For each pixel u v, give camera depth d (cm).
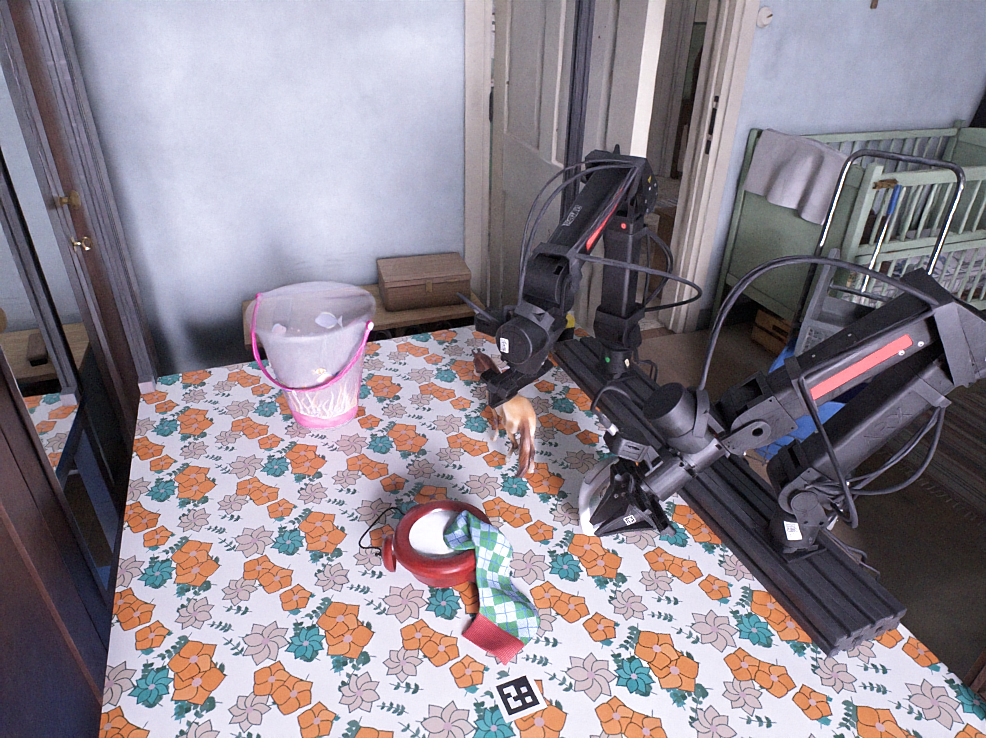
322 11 190.3
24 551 77.7
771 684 75.5
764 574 87.9
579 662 78.1
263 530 96.3
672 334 302.6
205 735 69.6
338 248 228.7
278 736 69.7
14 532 76.0
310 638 80.5
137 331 123.7
